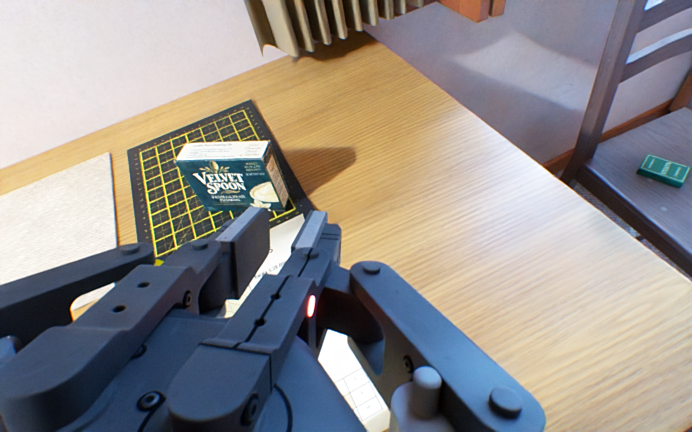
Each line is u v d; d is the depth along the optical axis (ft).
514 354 1.061
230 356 0.193
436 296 1.207
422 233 1.367
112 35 1.932
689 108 3.377
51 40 1.839
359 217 1.462
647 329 1.044
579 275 1.172
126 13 1.895
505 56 3.241
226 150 1.382
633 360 1.003
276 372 0.211
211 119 2.047
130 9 1.891
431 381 0.214
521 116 3.932
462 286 1.214
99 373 0.196
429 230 1.370
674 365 0.980
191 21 2.042
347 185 1.579
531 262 1.226
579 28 3.403
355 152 1.699
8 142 2.057
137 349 0.231
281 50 2.133
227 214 1.579
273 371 0.205
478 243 1.302
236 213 1.574
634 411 0.933
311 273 0.325
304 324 0.284
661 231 2.722
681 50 2.840
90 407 0.190
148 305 0.247
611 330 1.058
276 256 1.347
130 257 0.343
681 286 1.100
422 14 2.620
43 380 0.175
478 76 3.264
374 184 1.557
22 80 1.897
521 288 1.177
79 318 0.232
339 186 1.584
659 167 2.967
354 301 0.327
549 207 1.345
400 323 0.263
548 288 1.163
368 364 0.314
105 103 2.134
